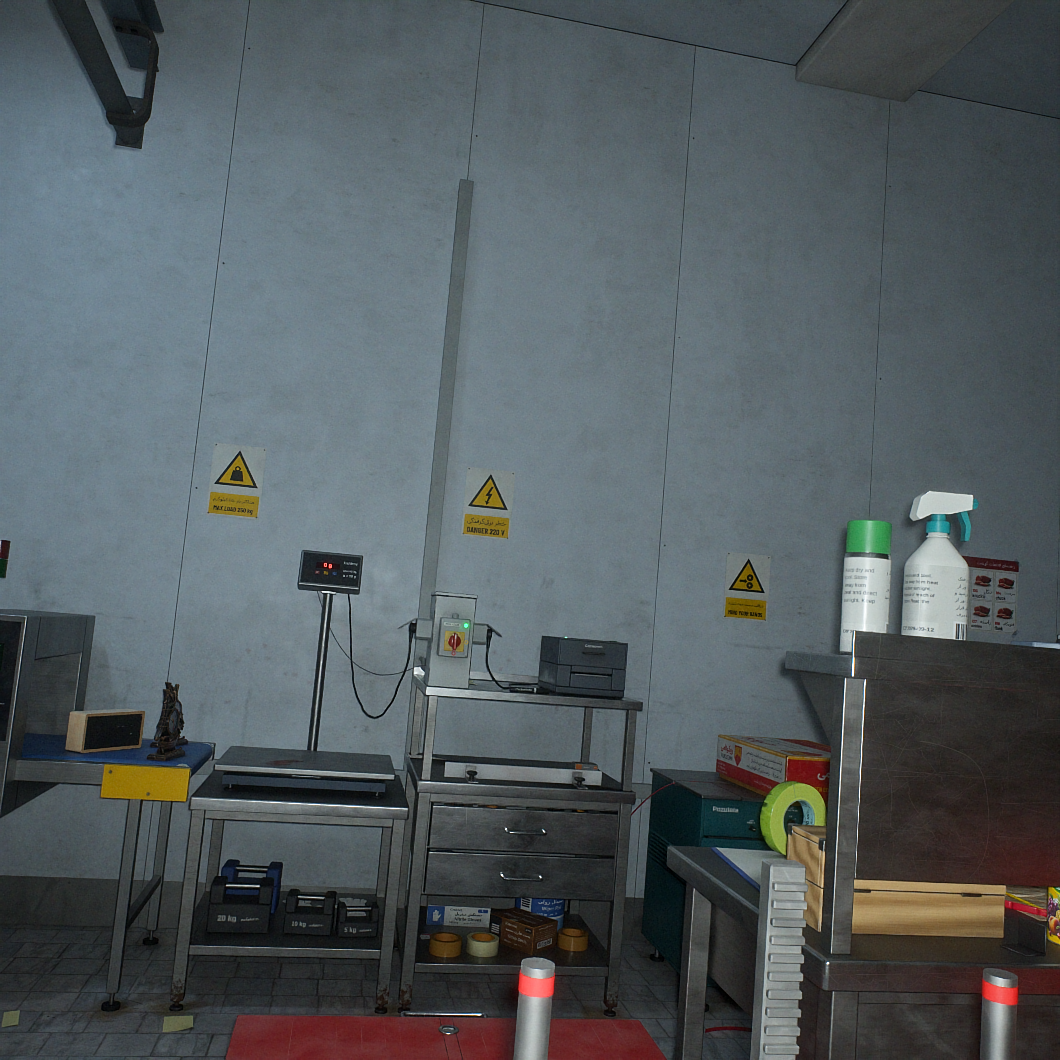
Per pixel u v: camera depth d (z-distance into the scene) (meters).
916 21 4.033
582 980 3.541
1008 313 4.643
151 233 3.926
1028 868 1.342
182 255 3.942
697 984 1.787
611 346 4.254
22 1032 2.751
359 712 3.924
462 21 4.248
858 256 4.517
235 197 4.000
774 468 4.351
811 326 4.443
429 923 3.534
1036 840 1.348
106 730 3.215
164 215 3.941
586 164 4.302
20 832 3.655
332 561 3.732
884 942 1.353
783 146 4.491
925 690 1.335
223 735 3.819
